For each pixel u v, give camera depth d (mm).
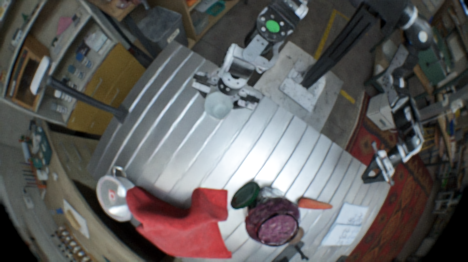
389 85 342
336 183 455
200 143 518
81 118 893
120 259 344
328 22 1615
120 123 541
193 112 549
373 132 1211
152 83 585
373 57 1476
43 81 184
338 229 378
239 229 425
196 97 577
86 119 950
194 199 409
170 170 492
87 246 329
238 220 437
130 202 342
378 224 851
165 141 521
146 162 499
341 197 435
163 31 1325
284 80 884
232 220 437
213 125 535
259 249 394
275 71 912
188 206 454
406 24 198
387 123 1063
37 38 437
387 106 959
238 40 1532
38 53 406
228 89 353
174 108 554
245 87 578
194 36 1281
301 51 950
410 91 1325
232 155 505
